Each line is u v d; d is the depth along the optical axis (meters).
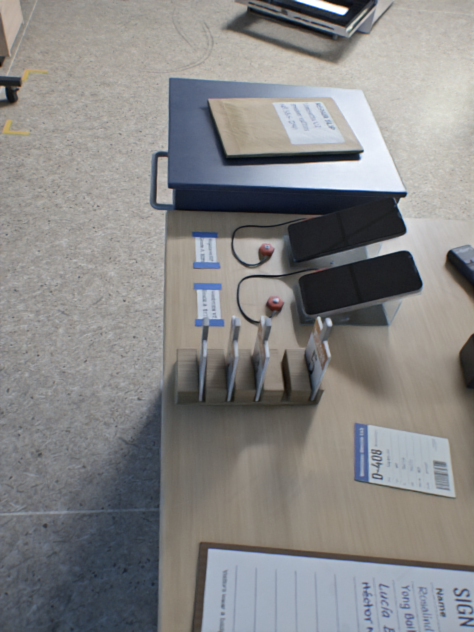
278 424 0.624
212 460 0.589
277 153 0.872
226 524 0.546
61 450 1.579
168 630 0.483
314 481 0.584
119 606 1.338
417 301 0.772
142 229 2.213
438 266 0.823
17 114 2.654
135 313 1.930
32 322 1.862
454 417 0.653
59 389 1.706
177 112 0.942
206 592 0.501
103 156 2.504
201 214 0.847
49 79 2.893
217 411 0.627
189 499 0.559
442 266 0.824
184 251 0.791
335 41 3.545
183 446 0.596
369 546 0.546
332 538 0.548
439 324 0.747
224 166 0.854
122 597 1.351
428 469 0.605
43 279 1.991
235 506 0.559
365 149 0.925
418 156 2.761
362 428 0.630
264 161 0.873
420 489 0.589
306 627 0.491
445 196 2.562
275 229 0.841
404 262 0.712
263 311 0.732
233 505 0.559
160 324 1.909
